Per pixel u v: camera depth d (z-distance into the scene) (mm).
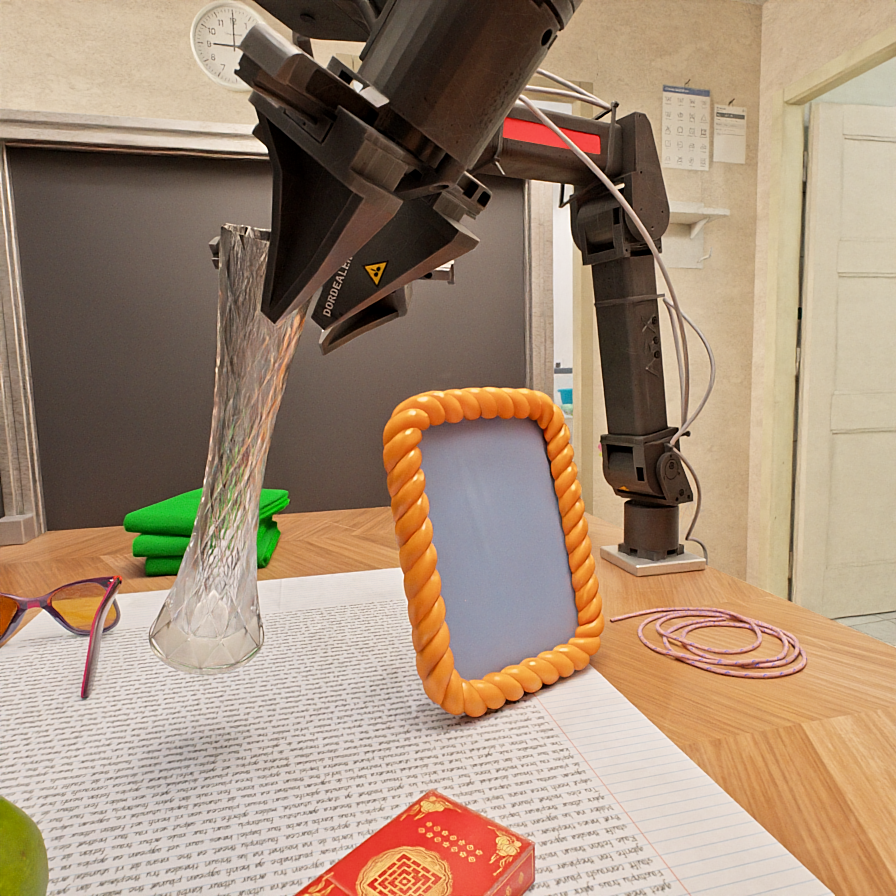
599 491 2460
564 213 4103
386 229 293
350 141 208
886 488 2640
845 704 411
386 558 780
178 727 403
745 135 2473
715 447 2589
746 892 263
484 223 1092
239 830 308
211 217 988
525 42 226
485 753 366
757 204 2522
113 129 917
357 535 902
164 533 732
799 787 330
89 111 1859
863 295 2518
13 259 918
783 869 275
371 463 1089
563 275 4165
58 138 894
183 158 970
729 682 444
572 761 356
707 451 2580
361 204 218
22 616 542
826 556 2604
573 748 369
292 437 1053
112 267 963
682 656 475
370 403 1078
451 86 226
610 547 755
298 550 829
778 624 544
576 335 2383
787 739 373
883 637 2456
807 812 311
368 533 912
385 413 1085
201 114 1942
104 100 1867
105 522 998
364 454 1084
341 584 682
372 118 232
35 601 542
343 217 226
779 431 2506
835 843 290
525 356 1131
